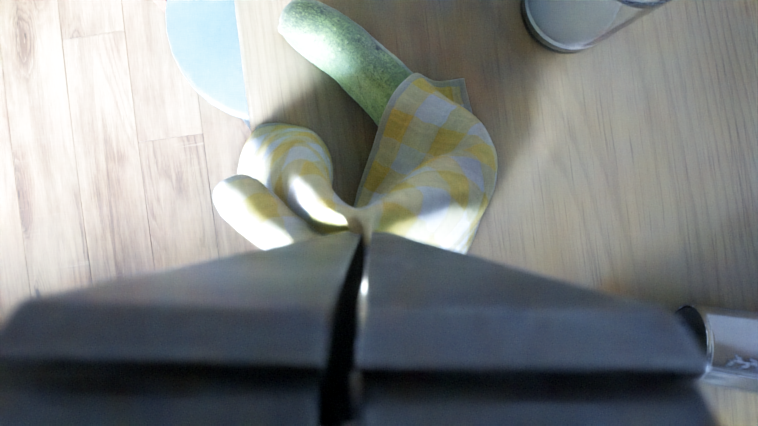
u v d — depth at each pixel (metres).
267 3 0.309
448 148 0.253
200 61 0.580
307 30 0.272
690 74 0.309
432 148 0.261
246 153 0.291
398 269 0.051
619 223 0.310
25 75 1.228
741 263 0.310
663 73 0.309
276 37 0.309
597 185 0.310
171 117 1.228
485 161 0.218
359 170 0.309
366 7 0.309
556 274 0.310
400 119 0.265
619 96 0.309
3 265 1.229
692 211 0.310
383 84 0.268
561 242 0.310
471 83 0.309
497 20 0.309
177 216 1.229
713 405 0.310
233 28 0.582
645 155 0.310
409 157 0.269
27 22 1.227
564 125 0.309
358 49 0.269
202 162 1.229
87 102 1.228
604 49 0.309
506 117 0.309
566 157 0.309
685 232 0.310
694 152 0.310
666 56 0.309
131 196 1.229
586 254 0.310
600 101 0.309
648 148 0.309
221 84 0.580
